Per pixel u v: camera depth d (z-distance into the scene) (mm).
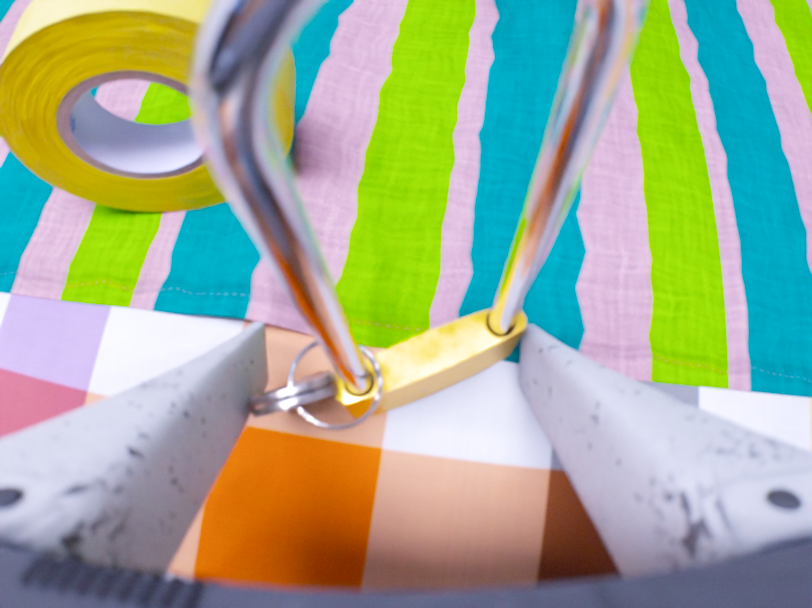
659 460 67
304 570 139
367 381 124
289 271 63
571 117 59
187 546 140
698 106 197
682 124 193
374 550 141
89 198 161
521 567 139
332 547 141
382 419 154
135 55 111
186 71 119
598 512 84
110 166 148
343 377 114
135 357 160
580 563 139
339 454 151
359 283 167
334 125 183
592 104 56
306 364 160
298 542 142
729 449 64
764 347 161
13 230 175
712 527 51
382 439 152
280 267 62
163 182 160
